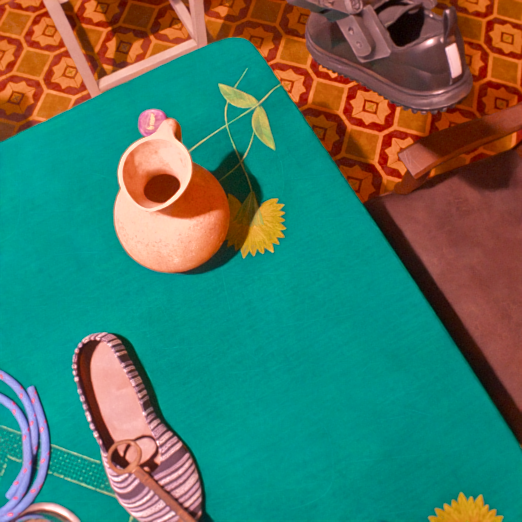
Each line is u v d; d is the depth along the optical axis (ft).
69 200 2.218
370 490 1.830
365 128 5.077
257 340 2.018
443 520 1.790
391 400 1.938
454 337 2.950
